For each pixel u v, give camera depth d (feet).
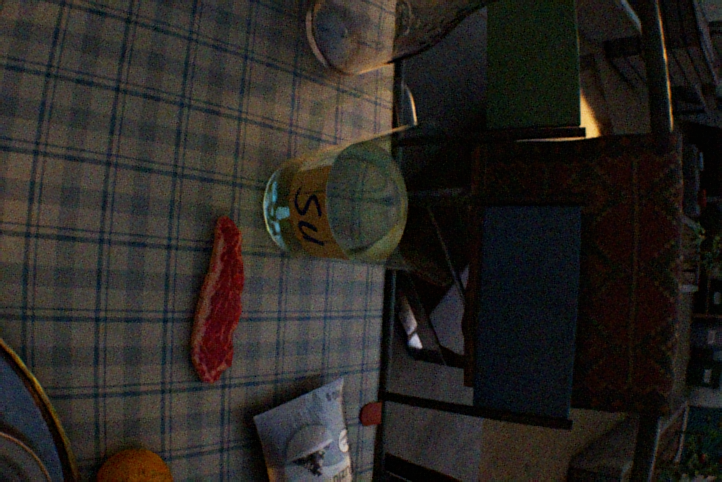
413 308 5.864
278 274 1.644
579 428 9.563
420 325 5.951
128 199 1.309
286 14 1.663
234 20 1.526
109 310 1.270
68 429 1.175
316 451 1.589
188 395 1.420
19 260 1.109
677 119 16.832
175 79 1.397
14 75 1.086
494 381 2.896
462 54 6.618
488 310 2.955
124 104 1.296
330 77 1.797
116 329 1.281
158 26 1.354
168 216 1.389
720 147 19.111
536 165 3.154
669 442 12.349
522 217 2.887
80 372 1.209
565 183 2.984
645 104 13.253
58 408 1.161
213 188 1.486
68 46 1.180
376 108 1.956
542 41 2.905
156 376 1.355
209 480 1.455
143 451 1.271
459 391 6.514
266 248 1.613
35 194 1.138
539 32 2.919
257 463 1.575
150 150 1.351
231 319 1.486
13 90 1.087
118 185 1.289
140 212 1.332
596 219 2.797
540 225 2.826
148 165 1.347
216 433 1.479
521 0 2.998
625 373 2.612
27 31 1.099
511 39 3.016
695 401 18.950
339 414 1.688
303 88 1.714
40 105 1.139
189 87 1.428
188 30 1.420
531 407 2.762
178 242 1.409
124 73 1.292
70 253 1.201
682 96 17.768
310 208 1.386
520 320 2.846
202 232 1.461
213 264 1.454
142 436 1.318
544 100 2.872
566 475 9.248
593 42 10.051
